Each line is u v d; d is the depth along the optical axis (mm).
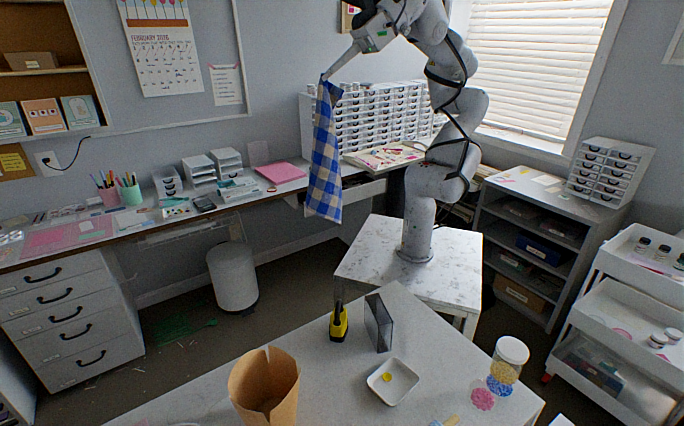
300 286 2198
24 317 1317
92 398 1545
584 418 1461
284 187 1779
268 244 2374
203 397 606
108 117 1407
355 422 567
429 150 1005
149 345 1798
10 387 1339
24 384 1451
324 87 717
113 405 1516
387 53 2260
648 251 1344
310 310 2015
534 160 2130
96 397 1549
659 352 1273
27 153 1448
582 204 1647
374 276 1017
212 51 1678
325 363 665
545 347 1781
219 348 1781
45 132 1317
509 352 555
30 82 1358
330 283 2223
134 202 1598
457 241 1178
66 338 1405
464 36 2484
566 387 1586
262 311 2009
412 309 790
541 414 1477
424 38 756
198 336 1849
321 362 667
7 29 1264
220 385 625
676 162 1580
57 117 1344
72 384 1543
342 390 616
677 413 1361
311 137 1995
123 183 1703
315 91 1883
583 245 1572
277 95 1958
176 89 1652
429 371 650
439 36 755
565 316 1885
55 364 1461
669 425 1272
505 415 576
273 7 1749
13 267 1214
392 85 2209
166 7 1499
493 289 2104
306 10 1849
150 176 1760
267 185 1801
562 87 2069
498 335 1850
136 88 1567
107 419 1463
